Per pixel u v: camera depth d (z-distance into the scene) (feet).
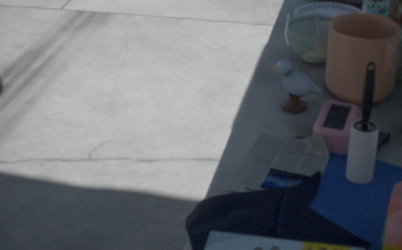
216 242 3.547
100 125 10.061
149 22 13.102
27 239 7.990
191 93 10.806
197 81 11.128
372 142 4.322
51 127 10.035
